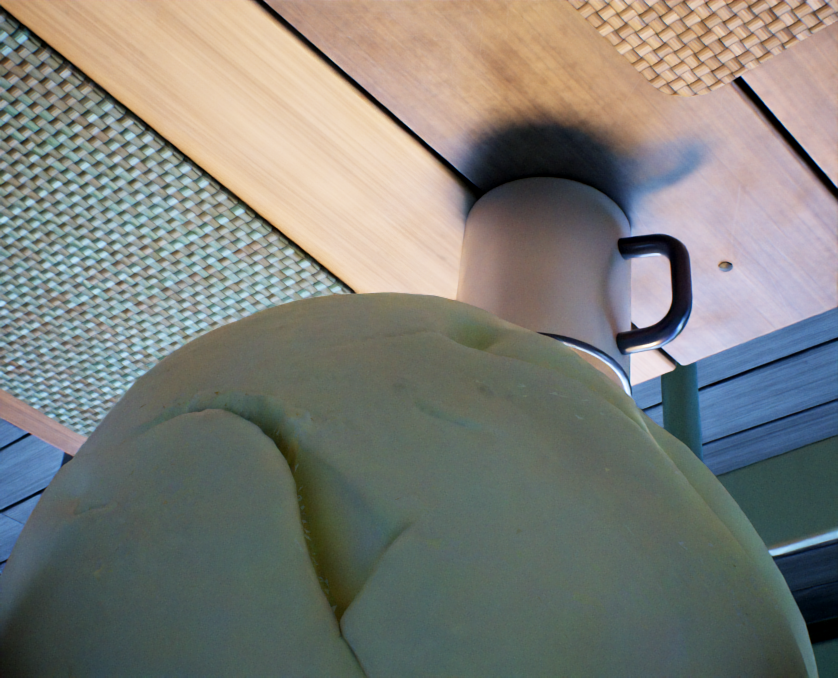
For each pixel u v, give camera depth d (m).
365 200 0.612
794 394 2.070
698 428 1.060
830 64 0.511
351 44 0.532
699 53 0.509
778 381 2.046
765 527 0.974
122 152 0.598
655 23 0.499
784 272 0.619
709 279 0.630
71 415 0.807
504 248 0.566
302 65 0.545
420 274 0.654
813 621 2.764
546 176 0.581
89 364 0.755
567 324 0.540
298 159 0.594
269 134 0.582
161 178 0.610
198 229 0.638
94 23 0.539
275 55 0.542
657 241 0.567
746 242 0.604
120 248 0.659
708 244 0.609
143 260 0.665
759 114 0.538
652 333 0.543
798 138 0.546
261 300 0.681
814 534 0.942
